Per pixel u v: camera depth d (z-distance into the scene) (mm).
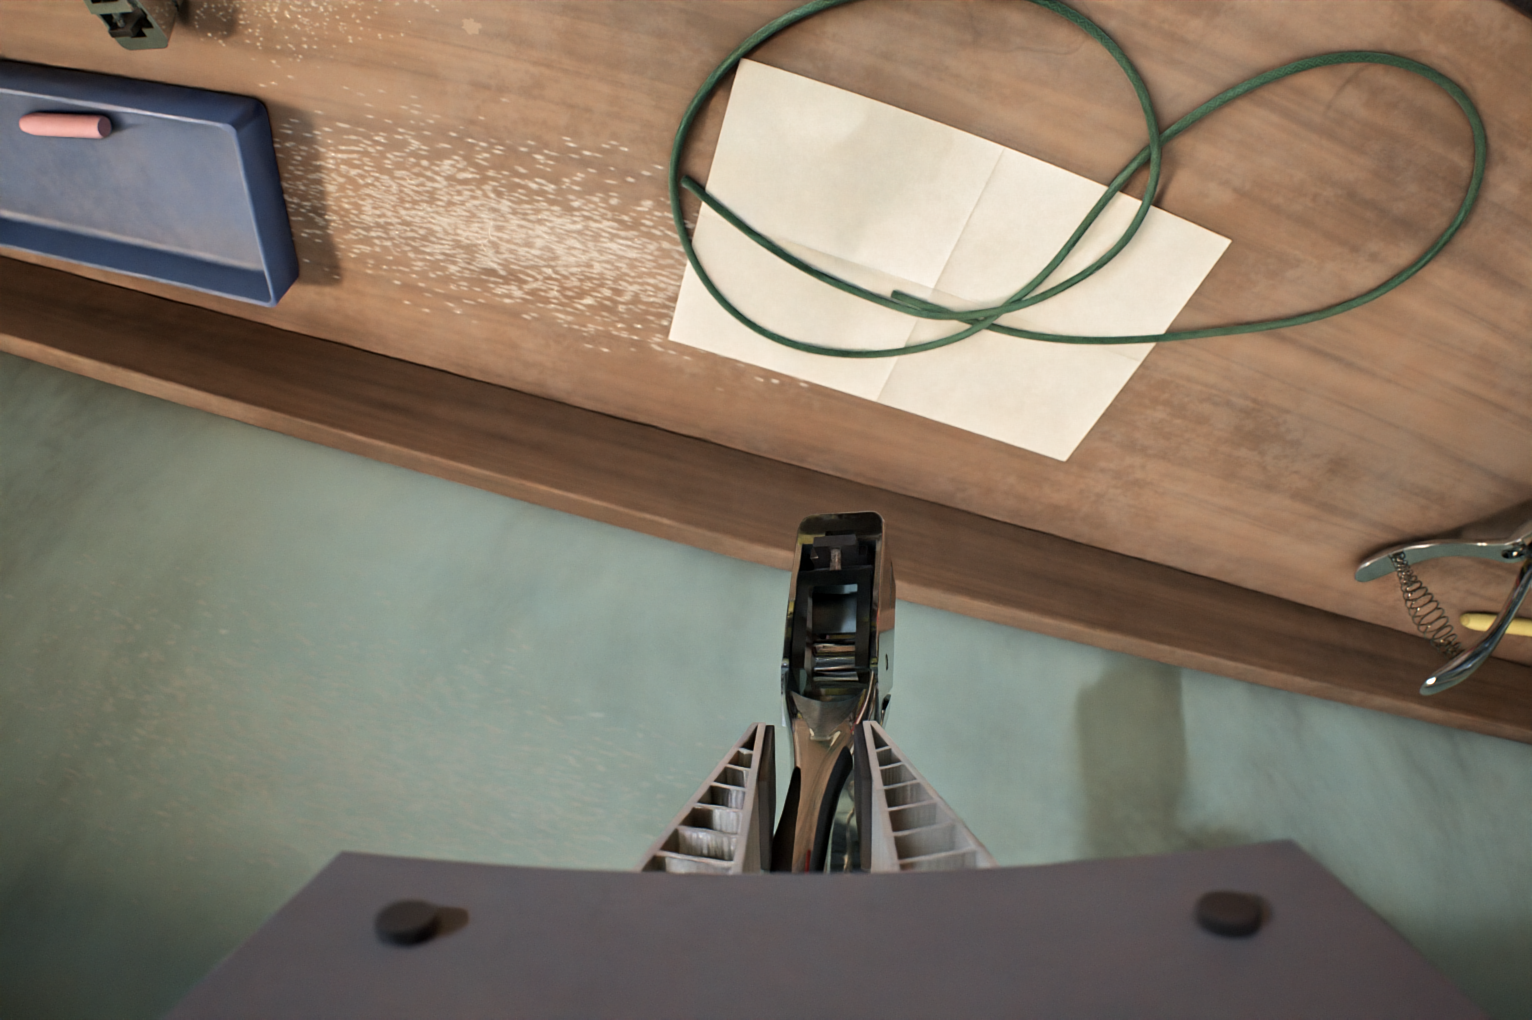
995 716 363
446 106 284
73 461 322
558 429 382
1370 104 235
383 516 349
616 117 282
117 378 346
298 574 323
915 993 64
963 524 406
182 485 331
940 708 359
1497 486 346
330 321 372
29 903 223
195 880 245
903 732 348
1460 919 346
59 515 306
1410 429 330
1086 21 232
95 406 341
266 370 362
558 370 378
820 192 294
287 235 330
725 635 356
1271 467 361
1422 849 367
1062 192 279
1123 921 72
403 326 369
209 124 272
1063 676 383
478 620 333
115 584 297
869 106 267
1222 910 69
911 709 355
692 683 340
